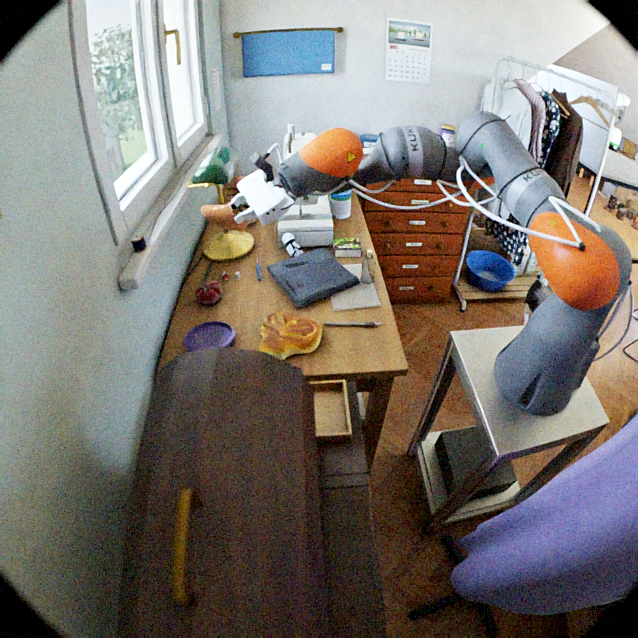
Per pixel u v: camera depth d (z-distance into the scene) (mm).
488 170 797
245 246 1170
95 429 532
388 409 1603
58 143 408
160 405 410
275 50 1381
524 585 455
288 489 352
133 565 266
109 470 554
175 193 949
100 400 564
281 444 386
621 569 284
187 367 436
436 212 1693
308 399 483
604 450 394
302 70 1464
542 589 430
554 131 1264
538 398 736
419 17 1305
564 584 381
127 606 234
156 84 781
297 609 260
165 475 330
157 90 794
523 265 2156
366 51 1451
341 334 912
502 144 688
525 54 1386
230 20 1283
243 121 1681
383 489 1325
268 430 387
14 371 340
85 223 526
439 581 1026
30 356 378
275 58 1411
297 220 1162
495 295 2066
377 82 1571
